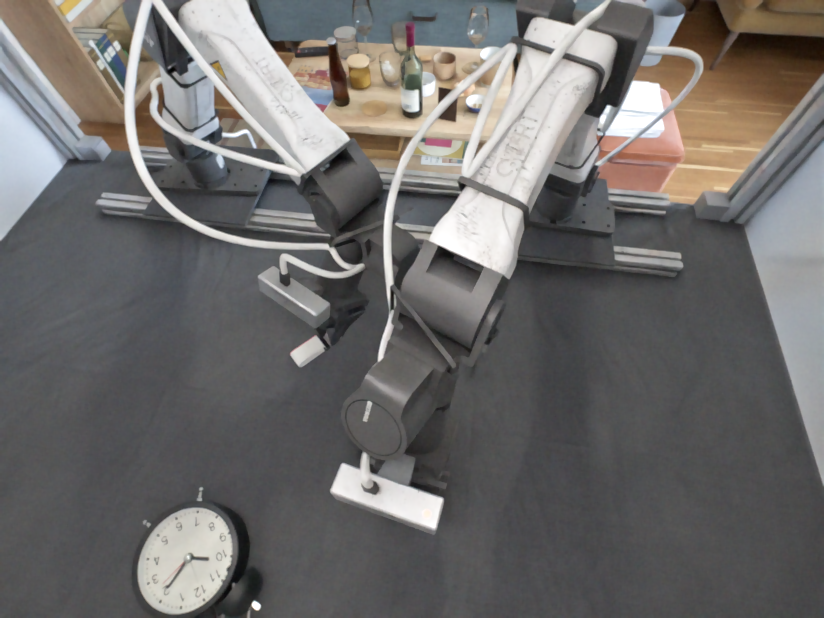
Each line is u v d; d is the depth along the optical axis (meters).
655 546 0.509
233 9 0.403
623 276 0.709
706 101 2.217
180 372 0.642
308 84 1.650
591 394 0.607
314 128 0.438
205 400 0.618
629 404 0.598
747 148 2.025
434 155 1.797
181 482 0.561
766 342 0.641
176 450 0.582
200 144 0.441
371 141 1.858
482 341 0.330
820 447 0.548
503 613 0.479
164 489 0.557
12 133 0.785
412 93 1.445
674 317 0.667
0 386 0.638
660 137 1.482
